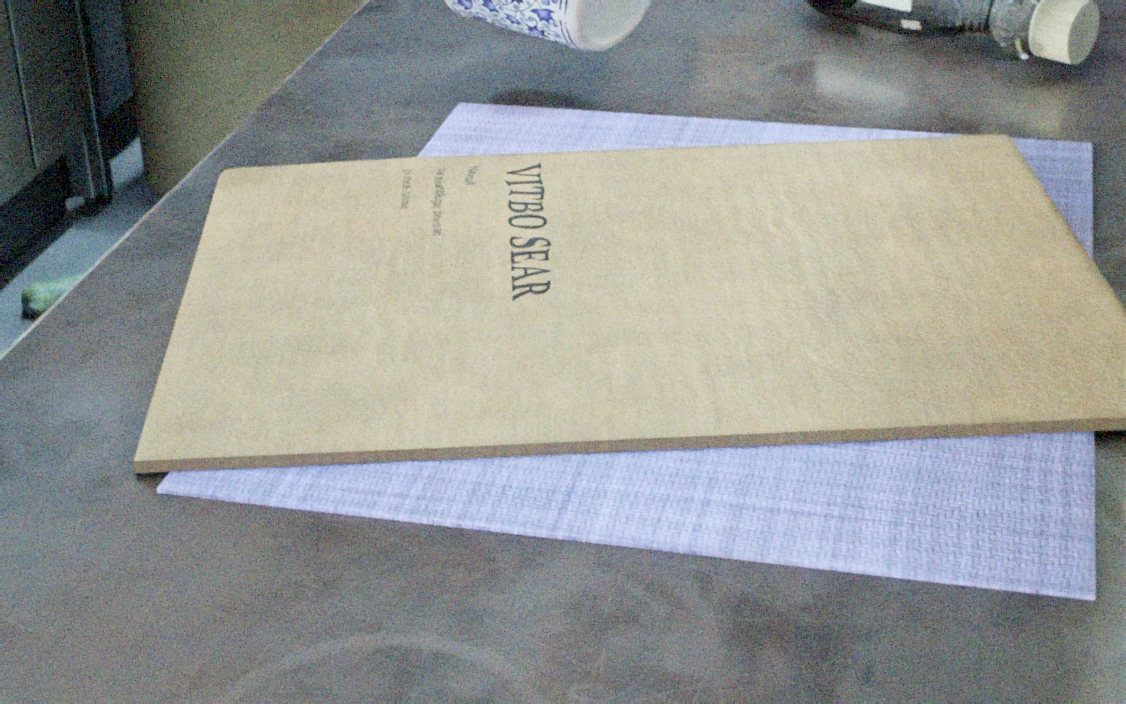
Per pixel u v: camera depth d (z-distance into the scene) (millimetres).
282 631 465
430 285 617
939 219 651
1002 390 548
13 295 2935
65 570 490
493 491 515
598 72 803
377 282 620
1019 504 503
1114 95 764
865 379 555
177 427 541
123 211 3204
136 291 631
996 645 453
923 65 800
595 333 585
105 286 635
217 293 617
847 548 487
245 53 3007
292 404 551
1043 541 488
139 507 515
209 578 485
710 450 531
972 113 751
